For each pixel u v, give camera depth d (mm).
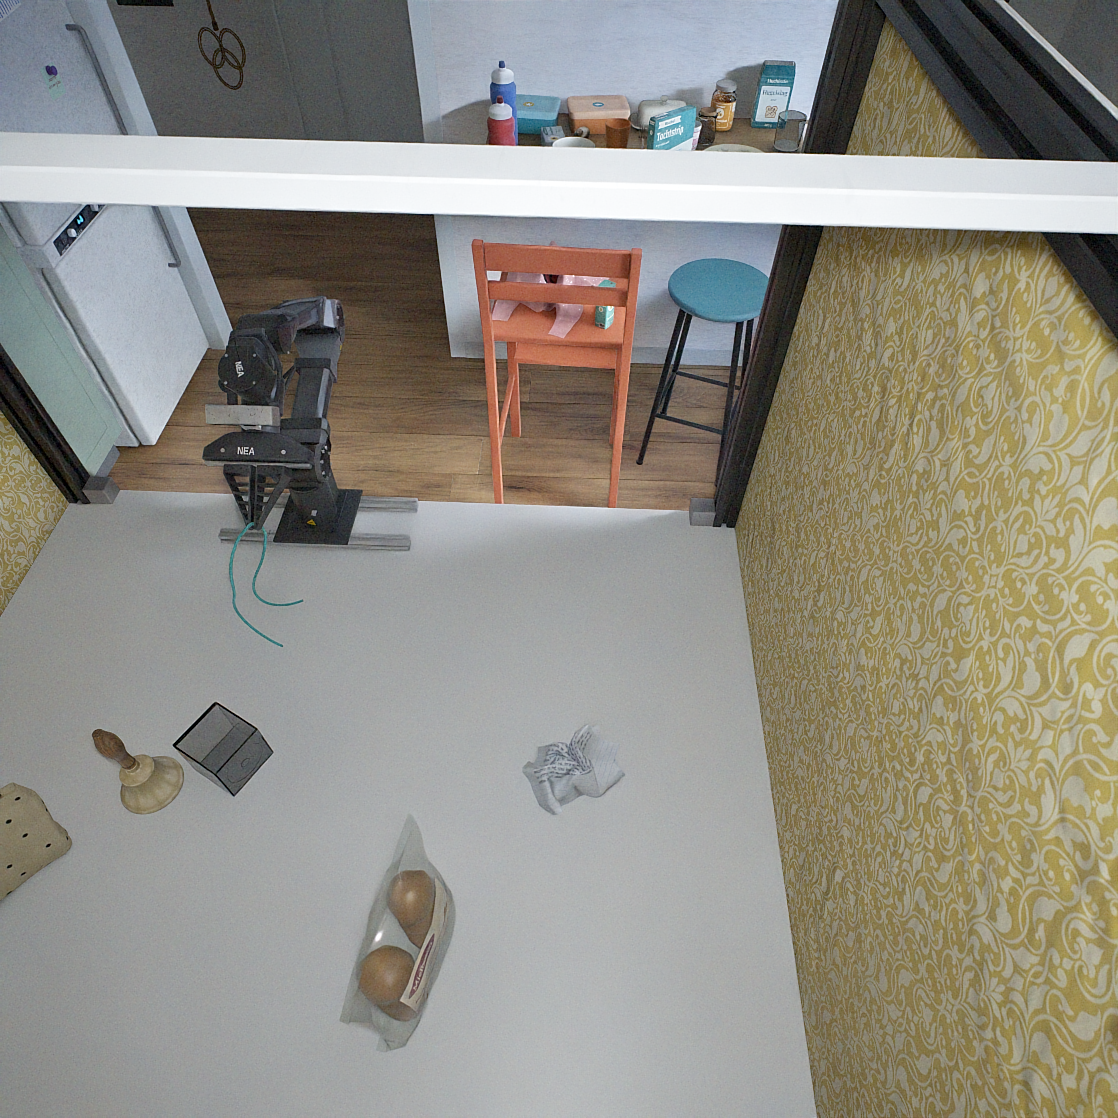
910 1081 598
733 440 1177
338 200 329
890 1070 634
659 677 1138
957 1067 529
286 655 1157
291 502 1321
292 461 1027
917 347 635
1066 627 431
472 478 2611
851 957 727
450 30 2157
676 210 326
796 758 923
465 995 872
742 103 2276
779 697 1007
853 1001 718
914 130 657
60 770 1038
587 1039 846
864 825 708
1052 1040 429
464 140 2391
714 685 1130
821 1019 802
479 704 1107
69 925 916
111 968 887
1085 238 373
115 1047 838
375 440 2727
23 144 337
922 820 594
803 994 864
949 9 520
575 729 1083
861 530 743
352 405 2848
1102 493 406
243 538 1281
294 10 3226
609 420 2807
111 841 979
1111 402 401
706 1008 866
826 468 853
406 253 3535
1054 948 431
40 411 1215
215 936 909
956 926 537
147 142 340
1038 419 464
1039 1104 439
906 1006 609
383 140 3631
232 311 3227
